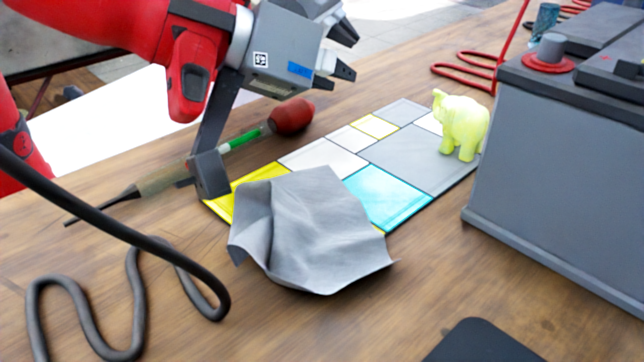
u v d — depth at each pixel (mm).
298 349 349
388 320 371
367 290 395
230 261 421
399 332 362
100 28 364
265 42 409
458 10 3659
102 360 341
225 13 376
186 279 391
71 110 1014
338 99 678
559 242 399
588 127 341
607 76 319
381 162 543
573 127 349
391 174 524
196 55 383
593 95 328
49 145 901
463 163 542
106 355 335
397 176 521
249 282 401
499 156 407
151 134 936
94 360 341
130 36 376
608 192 350
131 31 372
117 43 385
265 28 409
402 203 483
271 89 453
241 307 380
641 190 332
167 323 367
